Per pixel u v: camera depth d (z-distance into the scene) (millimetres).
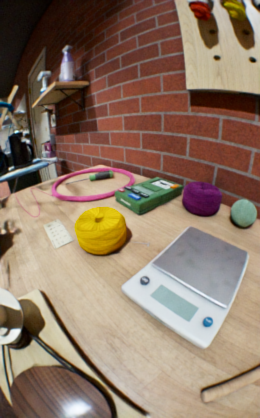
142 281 213
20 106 2333
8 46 993
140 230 357
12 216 430
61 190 582
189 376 104
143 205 399
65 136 1111
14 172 883
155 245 313
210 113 360
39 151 1953
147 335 163
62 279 244
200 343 130
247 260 227
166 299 190
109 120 685
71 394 72
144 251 300
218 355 119
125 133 648
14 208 476
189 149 467
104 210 320
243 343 121
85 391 78
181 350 138
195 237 286
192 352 133
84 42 529
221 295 175
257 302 169
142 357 136
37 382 75
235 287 181
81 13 388
